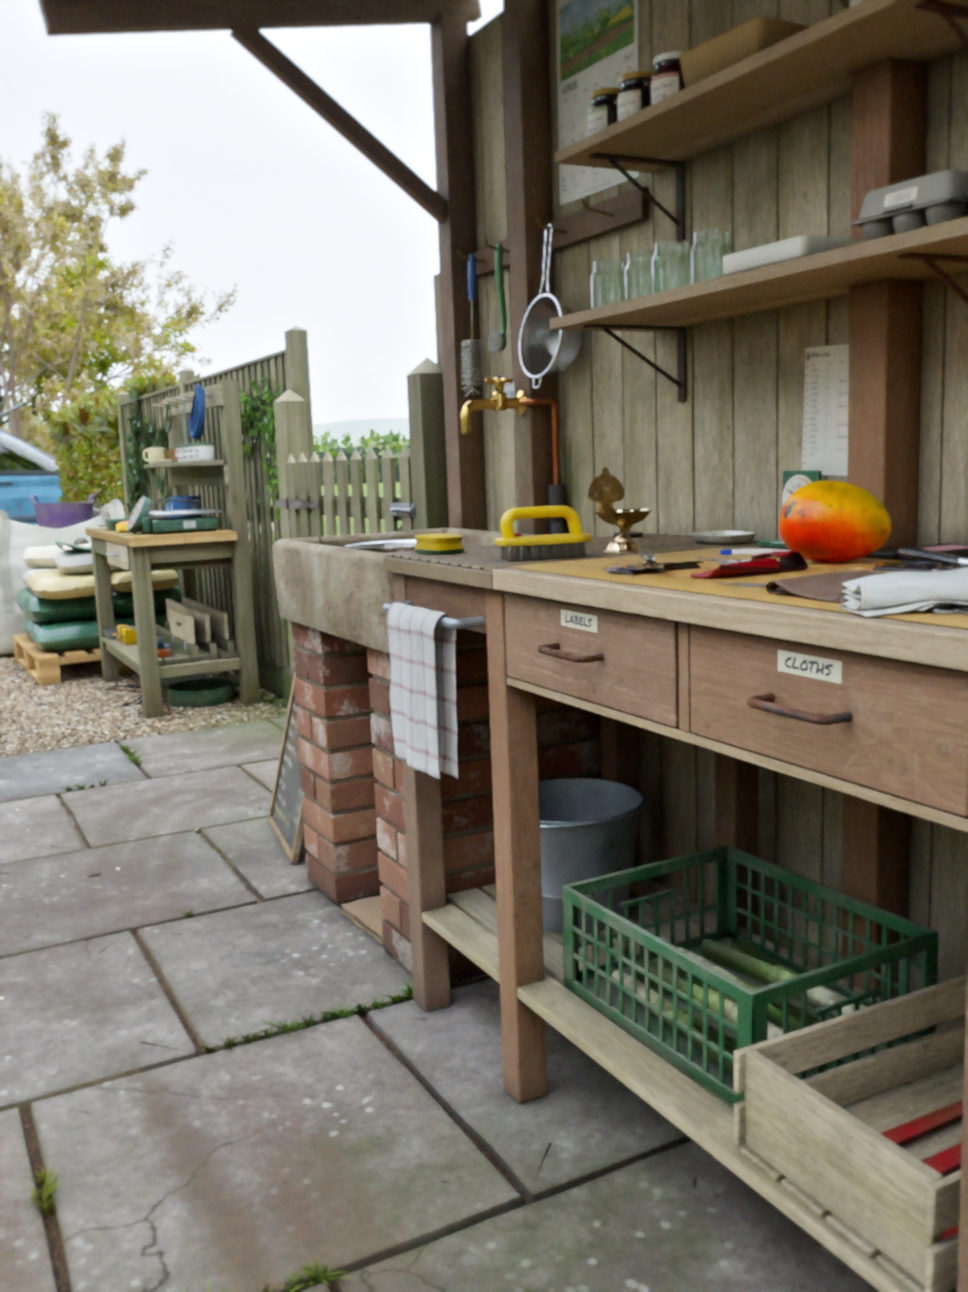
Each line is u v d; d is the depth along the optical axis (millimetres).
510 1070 1868
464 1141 1759
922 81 1633
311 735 2741
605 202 2334
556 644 1585
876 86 1628
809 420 1915
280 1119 1836
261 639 5368
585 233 2409
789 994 1445
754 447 2045
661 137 1959
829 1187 1241
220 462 4872
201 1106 1881
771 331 1975
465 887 2282
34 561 6194
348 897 2715
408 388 3379
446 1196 1629
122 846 3207
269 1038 2100
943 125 1624
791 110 1831
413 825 2127
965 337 1628
